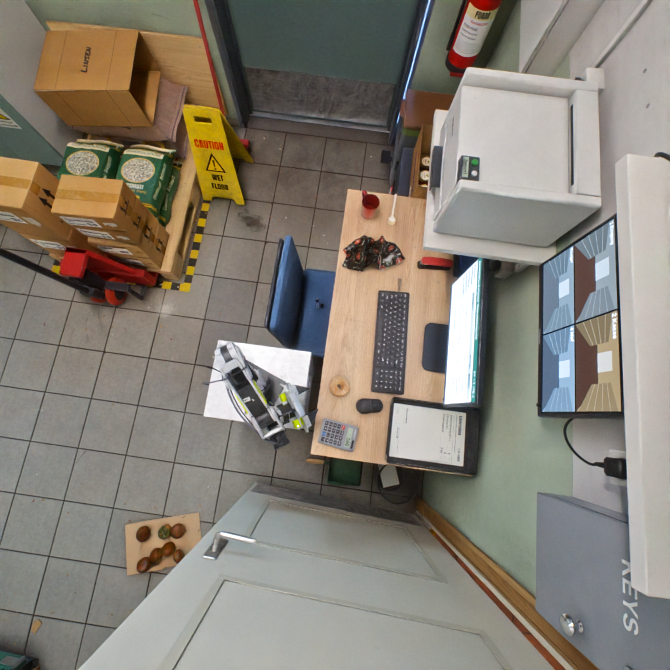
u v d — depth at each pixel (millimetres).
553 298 880
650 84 782
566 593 709
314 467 2088
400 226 1592
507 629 943
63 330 2243
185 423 2131
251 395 1113
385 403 1430
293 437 2122
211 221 2408
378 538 1485
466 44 1657
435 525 1701
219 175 2236
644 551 386
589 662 726
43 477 2058
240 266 2343
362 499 2055
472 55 1705
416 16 1819
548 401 844
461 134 899
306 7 1865
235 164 2502
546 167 882
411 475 1927
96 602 1929
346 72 2190
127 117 1965
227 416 1449
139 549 1968
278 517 1503
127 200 1743
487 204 879
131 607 1926
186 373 2193
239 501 1621
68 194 1668
